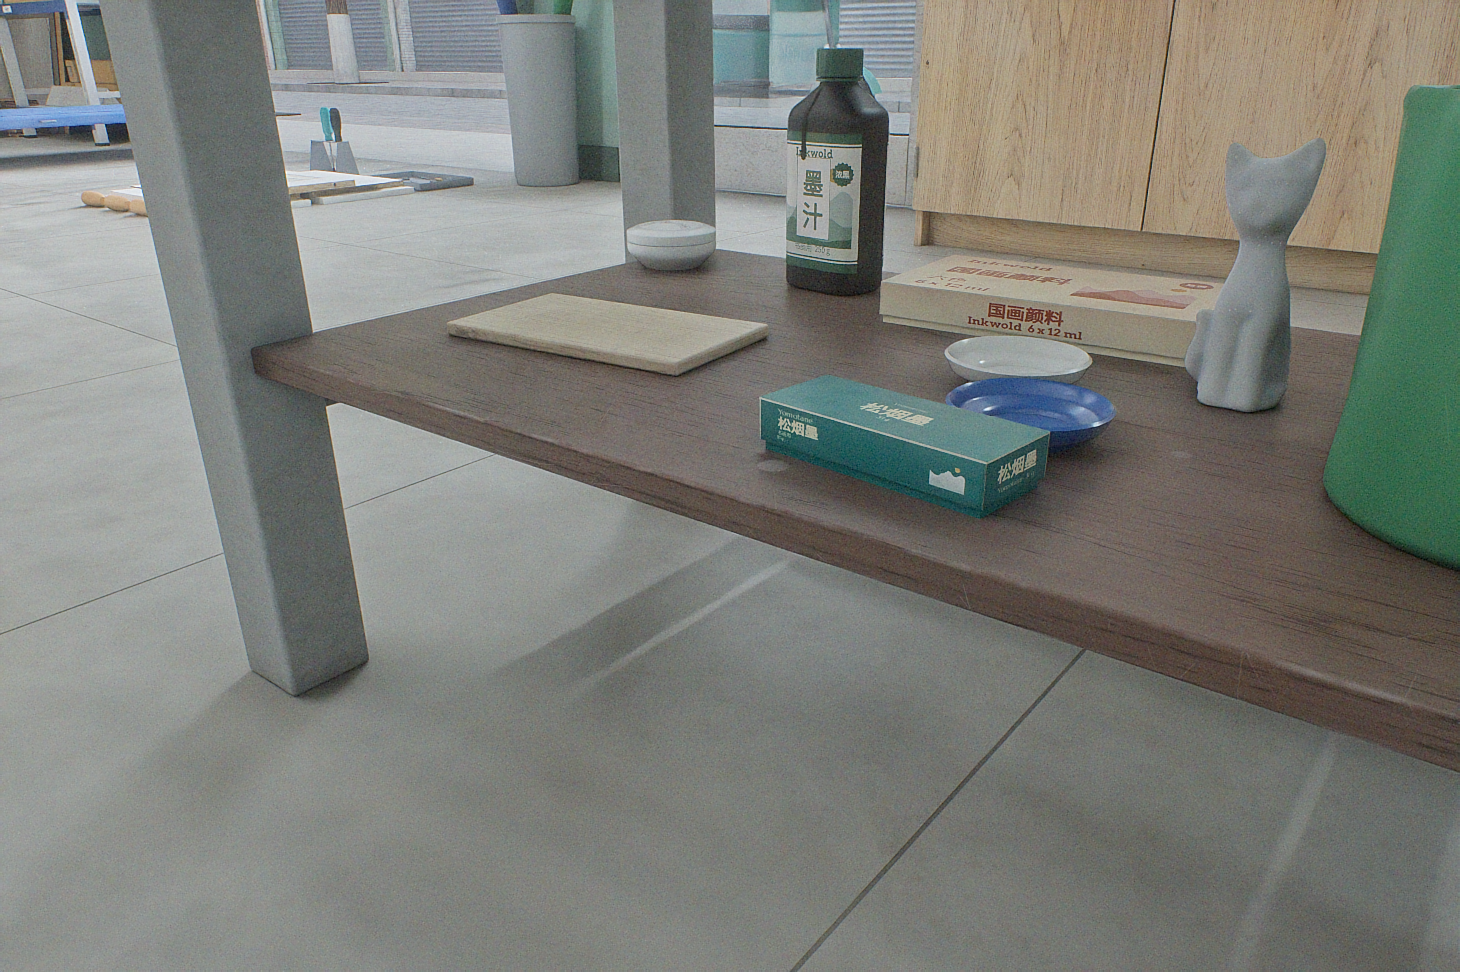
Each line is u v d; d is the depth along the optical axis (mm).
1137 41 1707
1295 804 553
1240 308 450
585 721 625
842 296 679
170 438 1085
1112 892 496
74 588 784
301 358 552
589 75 3046
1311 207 1629
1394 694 262
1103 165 1802
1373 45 1515
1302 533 347
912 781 572
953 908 488
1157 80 1707
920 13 2379
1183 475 394
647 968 457
